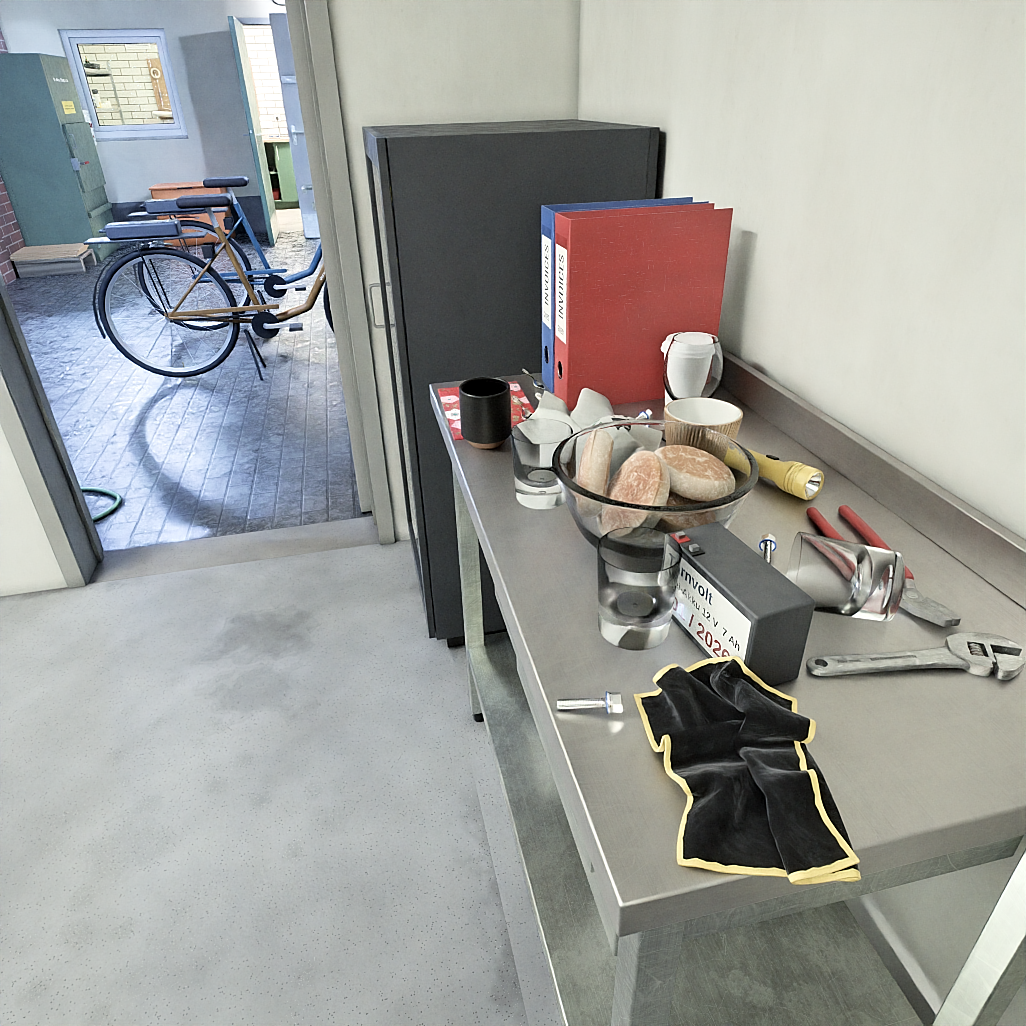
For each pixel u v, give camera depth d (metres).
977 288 0.809
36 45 7.172
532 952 1.328
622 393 1.289
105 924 1.391
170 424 3.524
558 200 1.511
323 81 1.834
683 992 1.033
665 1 1.431
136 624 2.185
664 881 0.517
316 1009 1.253
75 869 1.492
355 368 2.357
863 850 0.538
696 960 1.070
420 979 1.292
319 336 4.755
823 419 1.070
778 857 0.528
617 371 1.264
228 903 1.422
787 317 1.170
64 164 6.696
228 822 1.581
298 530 2.637
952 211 0.828
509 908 1.400
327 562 2.452
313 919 1.390
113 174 7.838
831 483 1.023
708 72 1.308
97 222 7.195
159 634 2.142
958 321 0.840
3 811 1.618
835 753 0.612
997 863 0.891
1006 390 0.790
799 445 1.133
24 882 1.470
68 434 3.447
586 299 1.184
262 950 1.342
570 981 1.049
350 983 1.288
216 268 6.732
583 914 1.134
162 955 1.338
